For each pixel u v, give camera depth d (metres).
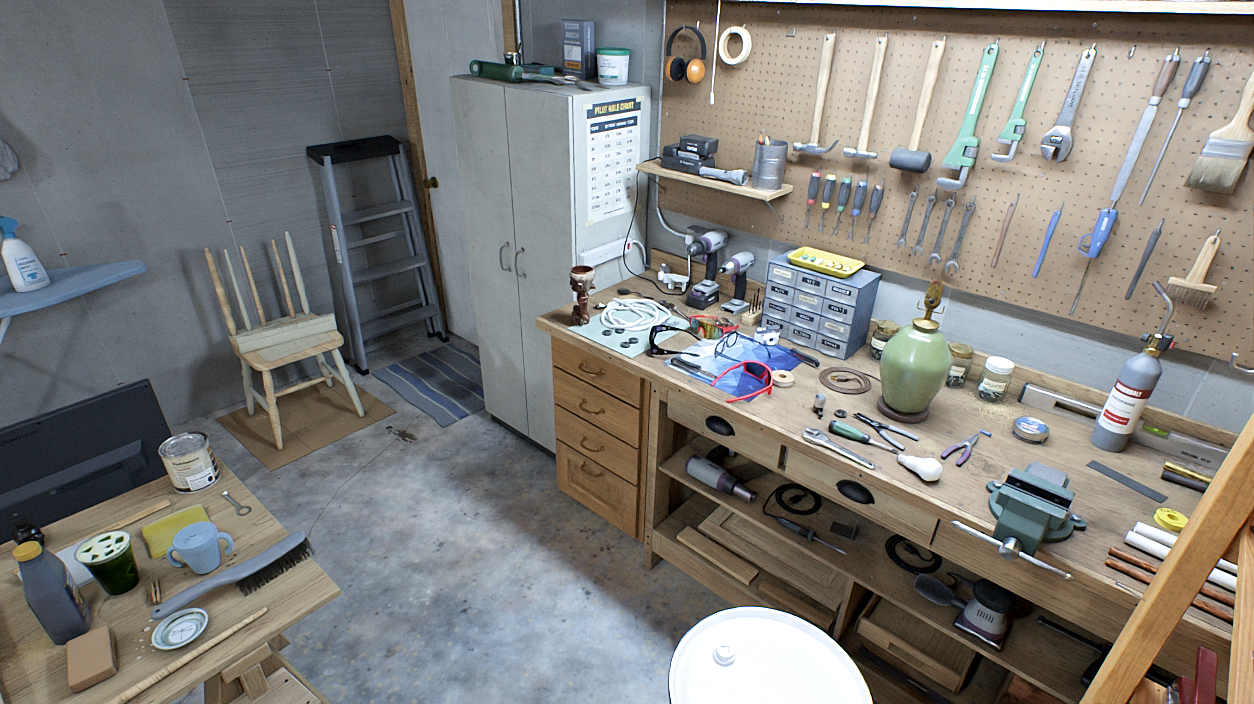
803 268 2.051
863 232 2.019
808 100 1.985
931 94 1.721
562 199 2.289
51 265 2.617
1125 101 1.503
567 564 2.461
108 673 1.266
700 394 1.861
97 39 2.494
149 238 2.828
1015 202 1.714
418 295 3.953
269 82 2.967
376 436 3.125
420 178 3.599
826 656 1.375
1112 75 1.502
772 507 2.037
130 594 1.443
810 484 1.761
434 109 3.320
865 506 1.667
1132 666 1.047
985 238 1.797
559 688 2.030
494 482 2.855
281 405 3.327
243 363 3.086
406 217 3.605
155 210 2.810
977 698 1.810
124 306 2.845
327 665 2.084
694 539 2.271
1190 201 1.492
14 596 1.435
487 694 2.009
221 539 1.586
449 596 2.323
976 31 1.641
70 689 1.254
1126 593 1.282
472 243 2.763
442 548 2.518
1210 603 1.264
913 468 1.566
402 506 2.714
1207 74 1.402
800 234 2.165
